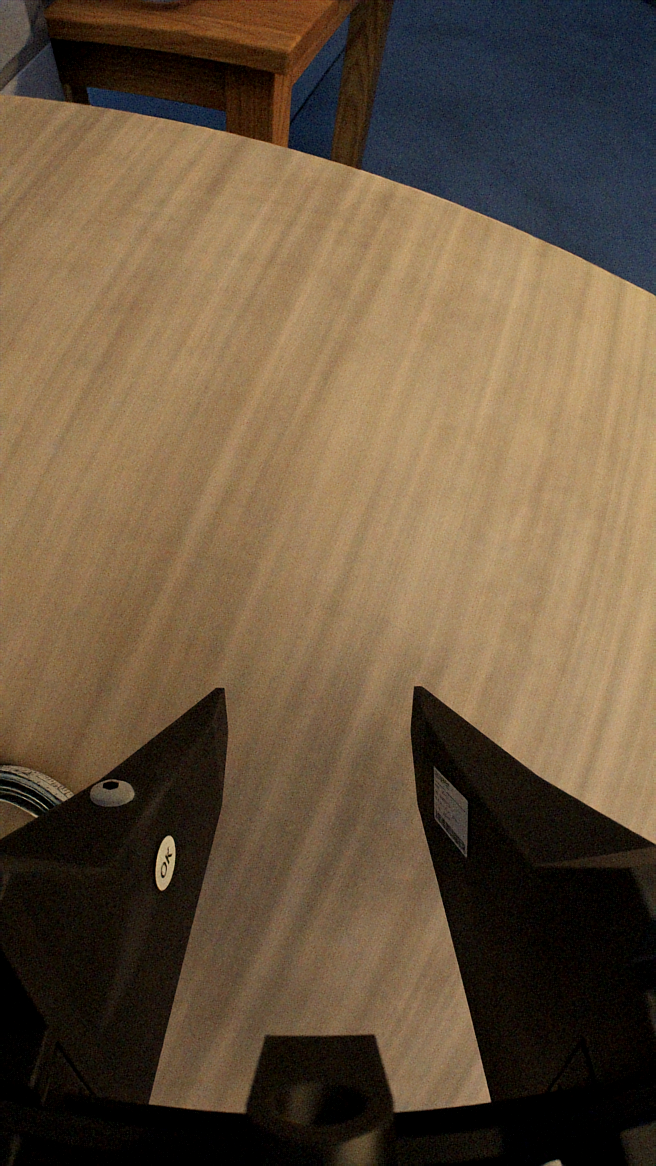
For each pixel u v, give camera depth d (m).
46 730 0.193
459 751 0.095
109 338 0.226
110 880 0.067
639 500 0.225
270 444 0.220
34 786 0.175
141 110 1.327
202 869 0.102
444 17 1.513
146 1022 0.074
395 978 0.181
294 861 0.189
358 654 0.206
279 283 0.236
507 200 1.320
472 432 0.226
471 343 0.235
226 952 0.180
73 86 0.838
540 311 0.242
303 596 0.209
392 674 0.205
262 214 0.244
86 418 0.218
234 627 0.205
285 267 0.238
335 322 0.233
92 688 0.198
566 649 0.210
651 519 0.224
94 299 0.230
